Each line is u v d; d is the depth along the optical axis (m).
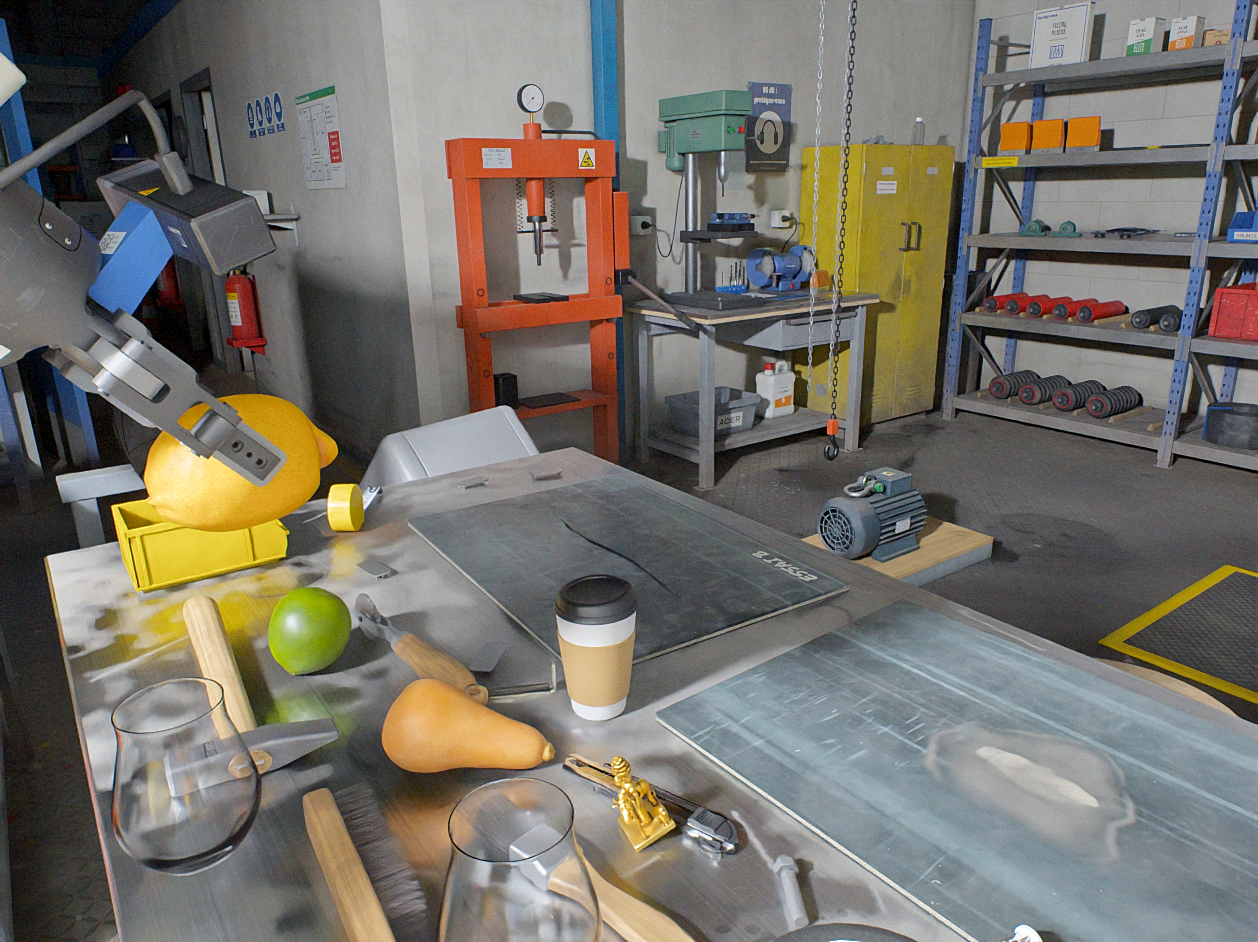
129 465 2.047
